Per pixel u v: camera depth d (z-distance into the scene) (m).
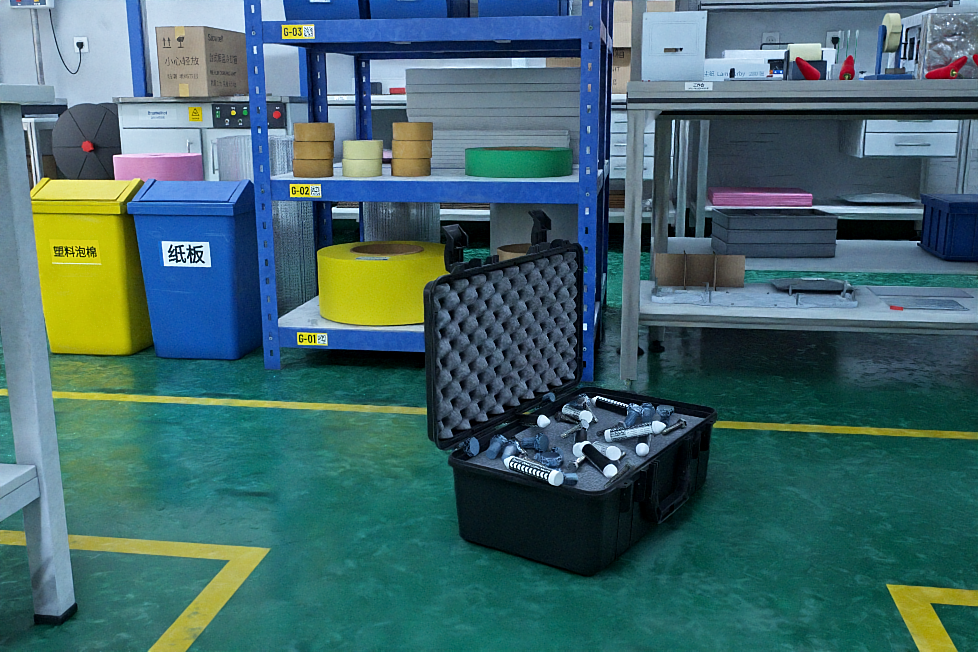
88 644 1.325
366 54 3.435
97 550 1.603
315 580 1.500
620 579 1.499
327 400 2.408
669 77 2.224
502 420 1.766
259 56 2.494
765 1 4.728
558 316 1.916
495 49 2.866
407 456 2.024
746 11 4.955
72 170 5.180
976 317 2.317
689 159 5.251
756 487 1.854
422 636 1.341
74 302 2.808
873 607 1.413
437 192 2.504
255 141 2.546
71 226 2.744
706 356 2.808
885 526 1.682
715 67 2.538
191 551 1.598
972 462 1.977
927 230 3.079
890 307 2.376
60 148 5.162
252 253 2.825
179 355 2.802
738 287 2.665
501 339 1.748
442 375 1.604
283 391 2.485
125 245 2.756
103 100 5.688
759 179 5.218
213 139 4.819
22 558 1.577
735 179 5.237
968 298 2.503
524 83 3.127
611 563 1.551
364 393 2.465
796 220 2.936
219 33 4.736
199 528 1.685
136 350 2.866
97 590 1.472
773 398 2.409
